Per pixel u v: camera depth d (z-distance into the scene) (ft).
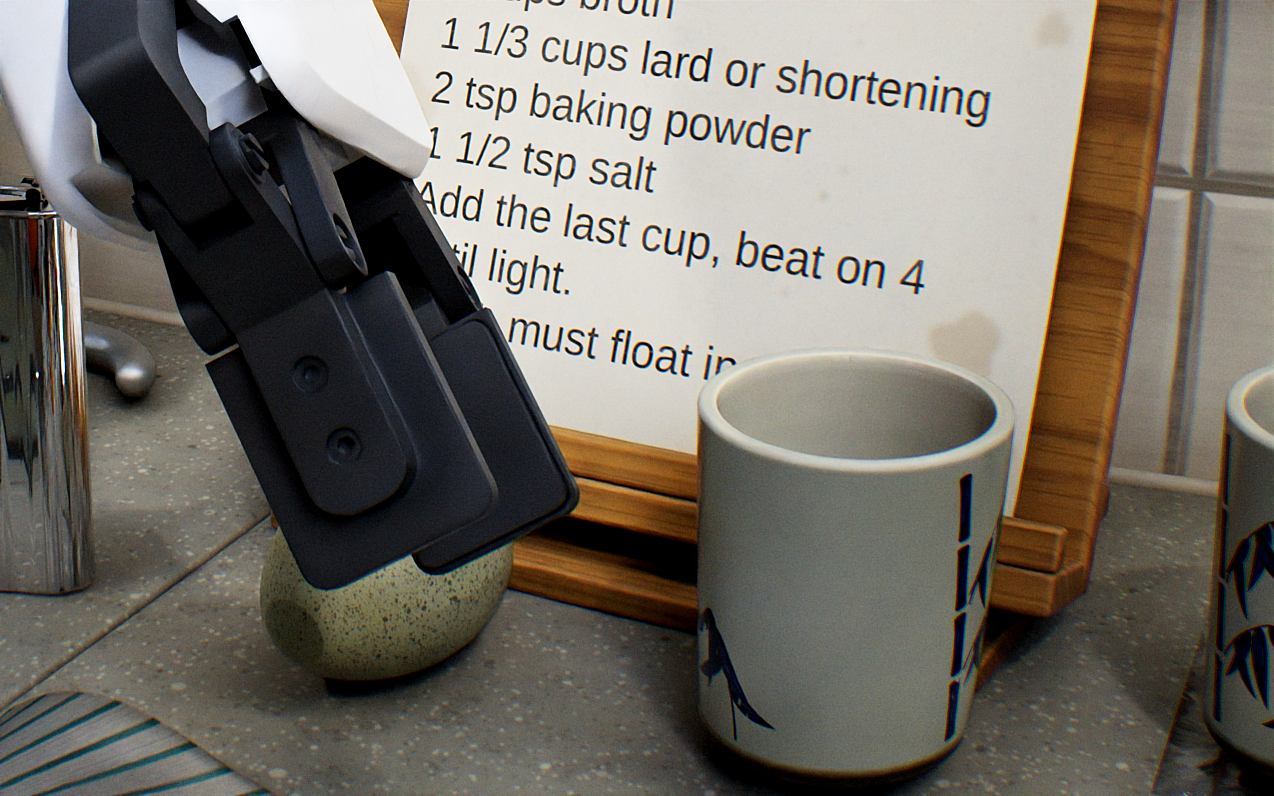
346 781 1.885
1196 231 2.293
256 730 1.971
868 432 1.928
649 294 2.255
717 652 1.819
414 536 1.178
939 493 1.709
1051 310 2.070
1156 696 1.935
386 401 1.184
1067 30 2.074
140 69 1.132
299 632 1.957
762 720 1.788
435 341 1.433
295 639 1.961
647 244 2.264
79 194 1.247
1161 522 2.271
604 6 2.325
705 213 2.237
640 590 2.134
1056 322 2.066
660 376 2.237
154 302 2.960
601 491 2.171
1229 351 2.297
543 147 2.338
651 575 2.160
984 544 1.754
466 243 2.368
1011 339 2.060
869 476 1.701
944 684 1.765
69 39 1.171
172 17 1.220
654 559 2.192
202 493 2.450
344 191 1.568
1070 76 2.066
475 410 1.418
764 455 1.737
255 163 1.167
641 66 2.294
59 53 1.244
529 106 2.353
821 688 1.753
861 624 1.732
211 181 1.159
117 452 2.559
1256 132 2.244
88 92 1.136
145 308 2.966
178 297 1.207
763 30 2.232
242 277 1.186
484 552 1.406
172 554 2.310
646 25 2.298
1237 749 1.748
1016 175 2.080
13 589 2.230
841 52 2.187
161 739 1.853
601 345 2.274
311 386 1.188
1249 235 2.266
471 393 1.420
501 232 2.349
